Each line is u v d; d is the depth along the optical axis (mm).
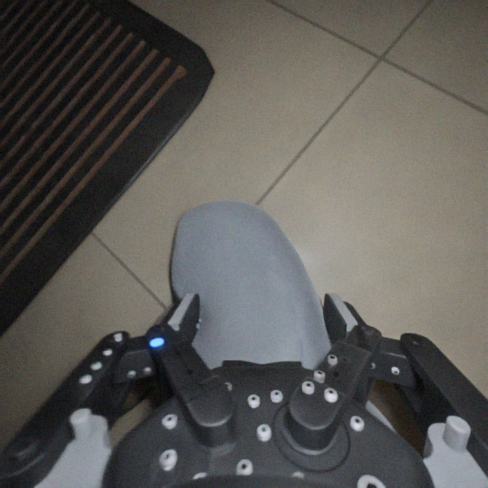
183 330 127
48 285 253
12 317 251
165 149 254
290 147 231
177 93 260
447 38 222
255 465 61
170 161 251
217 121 249
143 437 69
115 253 246
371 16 238
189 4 278
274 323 142
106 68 280
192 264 171
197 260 171
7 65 308
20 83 299
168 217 242
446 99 214
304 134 231
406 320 193
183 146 251
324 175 222
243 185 234
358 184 216
